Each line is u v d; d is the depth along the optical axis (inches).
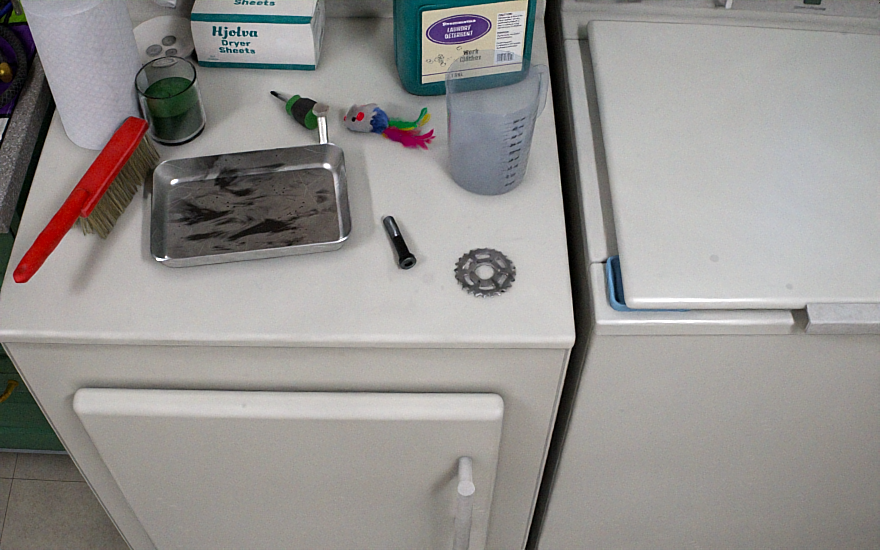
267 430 50.86
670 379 51.53
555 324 46.92
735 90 54.11
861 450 58.85
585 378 51.37
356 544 63.25
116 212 49.81
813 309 46.01
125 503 62.65
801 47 56.41
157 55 56.48
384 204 50.80
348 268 48.51
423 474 54.95
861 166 51.18
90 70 48.27
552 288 48.07
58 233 46.03
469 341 46.55
